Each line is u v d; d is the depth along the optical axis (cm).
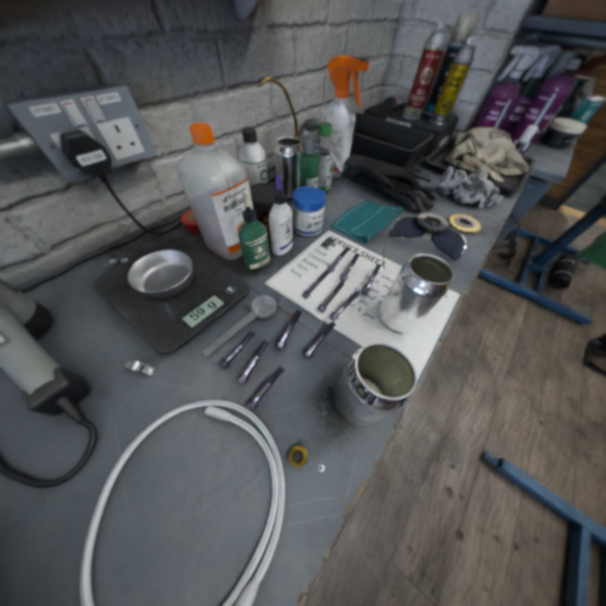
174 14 36.1
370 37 69.9
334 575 86.3
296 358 33.3
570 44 71.3
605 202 139.9
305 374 32.0
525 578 87.9
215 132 50.3
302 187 46.4
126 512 23.1
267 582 20.8
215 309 35.4
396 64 82.1
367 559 89.0
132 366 30.2
